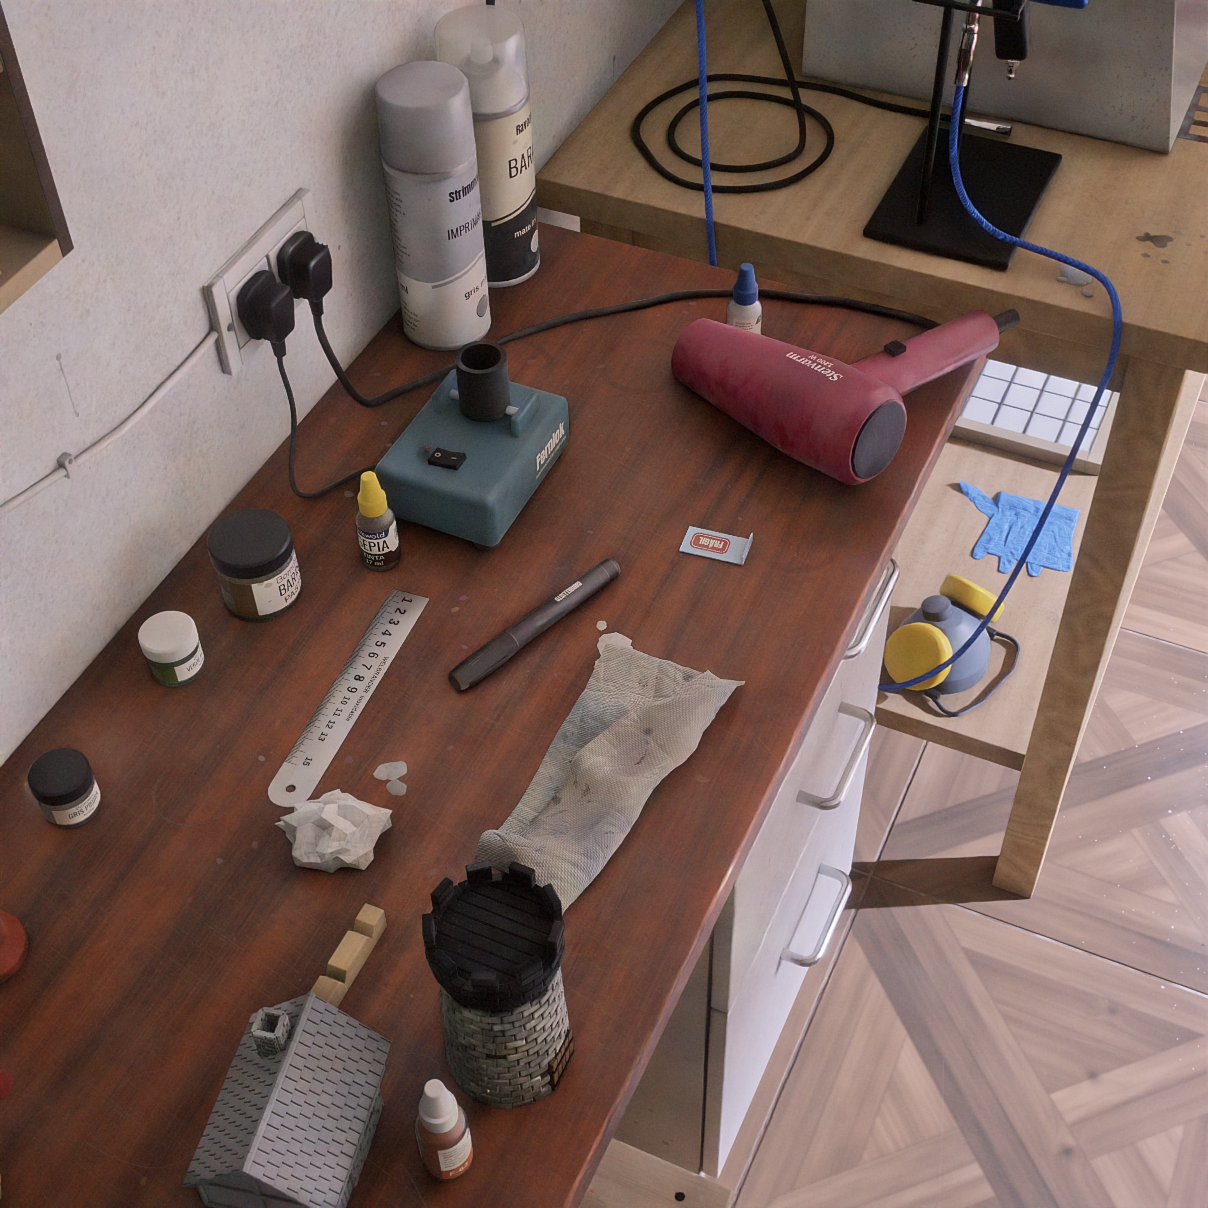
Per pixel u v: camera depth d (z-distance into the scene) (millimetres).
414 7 1210
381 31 1178
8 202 805
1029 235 1368
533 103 1439
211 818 992
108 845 981
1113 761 2003
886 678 1862
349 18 1135
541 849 952
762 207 1402
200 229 1051
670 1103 1512
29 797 1005
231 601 1090
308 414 1236
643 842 975
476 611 1100
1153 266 1336
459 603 1105
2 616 984
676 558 1129
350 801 962
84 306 969
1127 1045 1754
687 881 956
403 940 934
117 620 1094
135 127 964
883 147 1459
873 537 1139
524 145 1259
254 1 1032
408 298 1259
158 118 980
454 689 1056
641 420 1224
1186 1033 1762
